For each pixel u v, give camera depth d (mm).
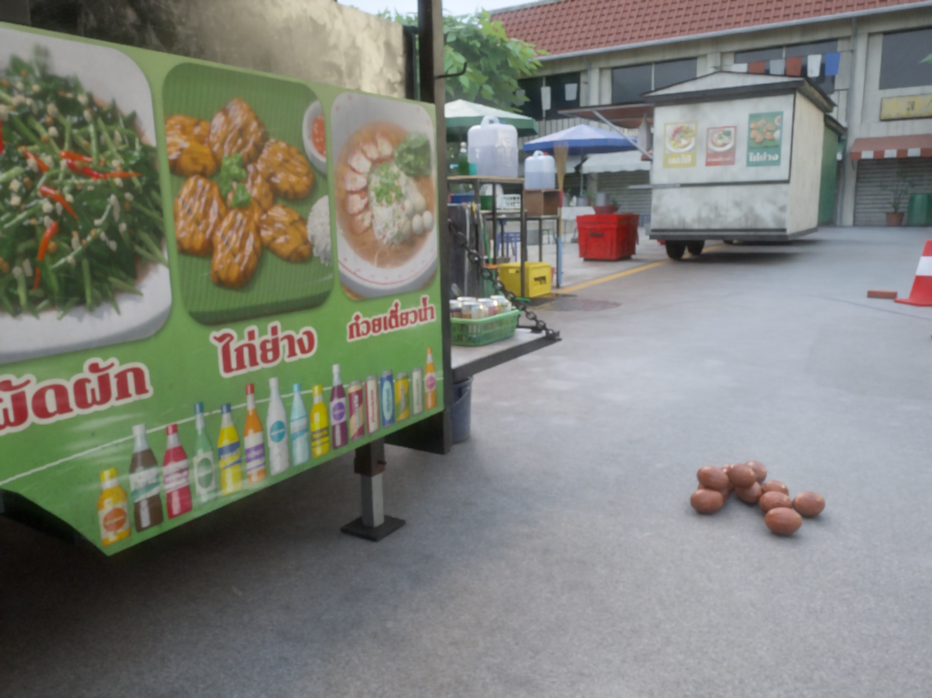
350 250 1350
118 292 966
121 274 967
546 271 6128
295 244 1231
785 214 8254
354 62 1379
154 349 1019
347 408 1381
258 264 1166
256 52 1180
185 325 1059
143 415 1013
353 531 1657
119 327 971
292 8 1237
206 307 1087
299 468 1285
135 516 1016
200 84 1045
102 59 920
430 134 1533
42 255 878
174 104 1013
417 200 1514
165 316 1029
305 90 1220
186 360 1065
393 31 1469
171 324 1039
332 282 1316
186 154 1036
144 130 978
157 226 1006
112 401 972
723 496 1769
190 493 1091
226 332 1123
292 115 1200
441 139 1572
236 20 1141
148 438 1023
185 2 1062
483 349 1959
